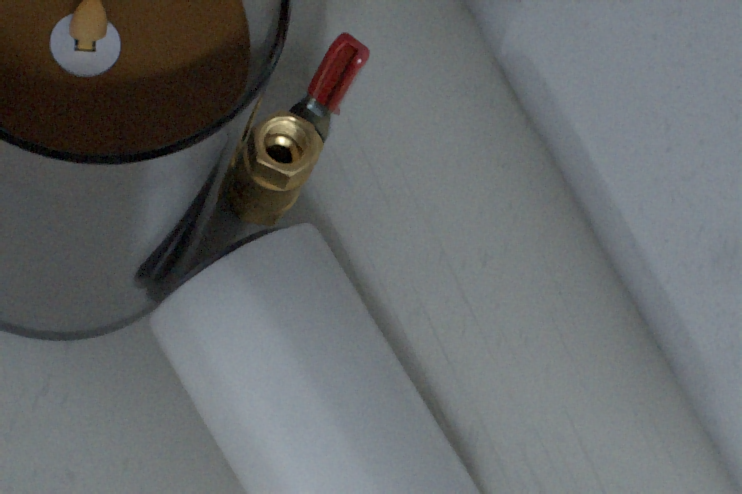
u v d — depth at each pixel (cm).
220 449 45.9
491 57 54.0
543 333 51.3
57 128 39.5
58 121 39.6
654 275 49.6
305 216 50.8
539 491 49.6
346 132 52.1
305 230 45.8
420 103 52.9
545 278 51.9
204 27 41.1
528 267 51.9
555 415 50.5
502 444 49.8
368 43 53.2
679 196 46.4
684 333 49.4
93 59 40.4
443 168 52.4
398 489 43.3
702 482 50.8
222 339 44.3
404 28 53.7
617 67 46.6
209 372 44.6
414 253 51.2
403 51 53.4
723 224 44.9
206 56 40.8
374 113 52.5
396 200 51.7
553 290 51.8
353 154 51.9
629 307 52.2
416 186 52.0
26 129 39.2
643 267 50.1
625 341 51.8
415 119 52.7
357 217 51.2
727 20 40.8
